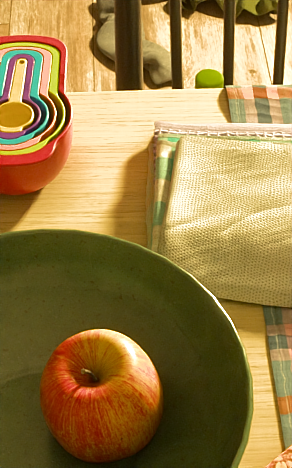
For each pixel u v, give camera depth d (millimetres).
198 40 2142
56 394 594
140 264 672
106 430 589
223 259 731
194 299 652
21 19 2191
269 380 684
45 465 632
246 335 709
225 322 629
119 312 685
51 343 687
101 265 685
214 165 787
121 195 799
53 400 595
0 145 754
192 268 727
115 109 867
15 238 676
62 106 784
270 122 855
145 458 633
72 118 775
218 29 2169
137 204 792
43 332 688
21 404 662
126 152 831
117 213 786
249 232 741
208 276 726
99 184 807
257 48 2125
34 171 760
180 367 657
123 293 685
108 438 593
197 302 650
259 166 785
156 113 863
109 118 859
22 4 2228
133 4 1169
